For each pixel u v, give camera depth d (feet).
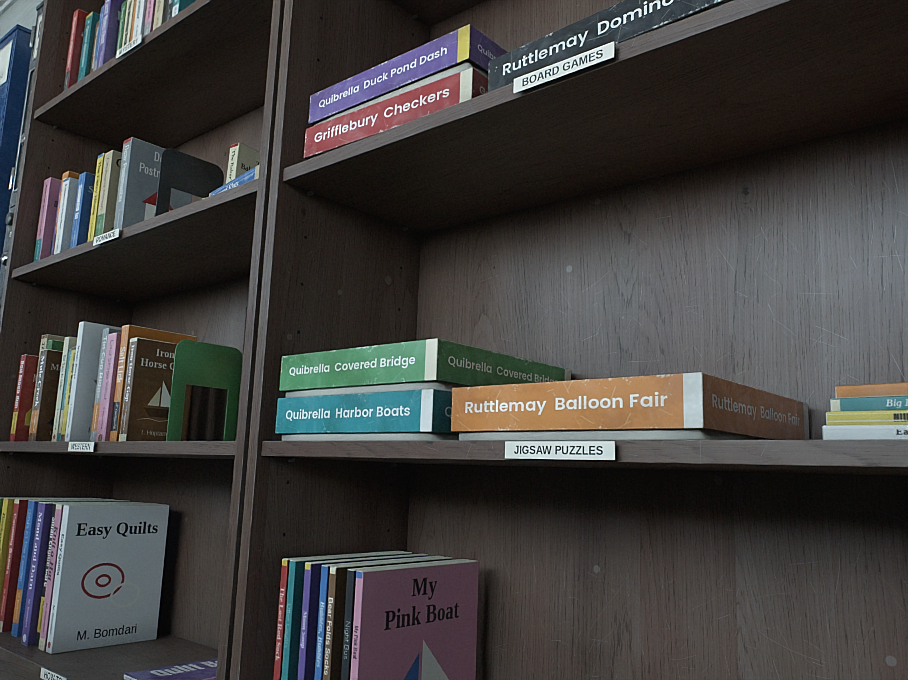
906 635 2.305
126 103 5.150
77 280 5.221
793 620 2.514
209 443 3.342
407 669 2.838
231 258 4.530
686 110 2.535
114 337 4.315
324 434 2.876
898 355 2.436
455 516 3.503
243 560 3.022
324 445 2.844
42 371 4.857
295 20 3.430
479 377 2.715
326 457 2.930
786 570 2.552
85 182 4.949
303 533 3.216
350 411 2.782
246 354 3.230
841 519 2.469
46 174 5.469
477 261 3.659
